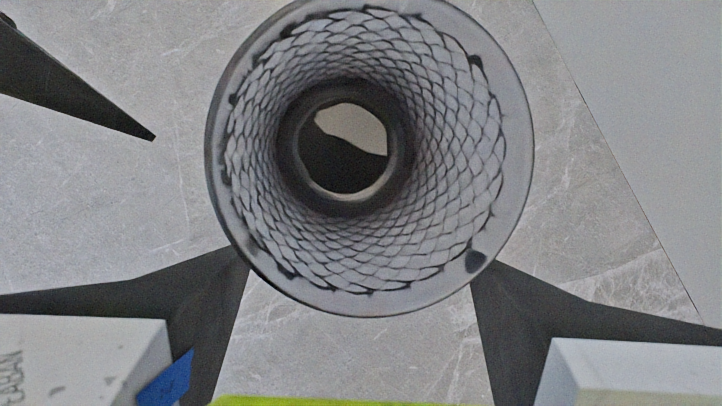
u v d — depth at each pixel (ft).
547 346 0.264
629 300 1.176
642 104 1.071
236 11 1.285
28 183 1.188
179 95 1.239
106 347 0.235
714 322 1.134
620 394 0.227
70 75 0.399
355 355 1.135
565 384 0.240
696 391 0.227
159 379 0.250
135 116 1.226
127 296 0.291
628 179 1.220
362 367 1.131
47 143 1.207
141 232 1.174
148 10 1.278
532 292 0.337
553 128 1.250
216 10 1.284
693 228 1.074
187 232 1.177
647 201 1.184
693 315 1.173
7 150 1.201
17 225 1.169
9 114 1.218
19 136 1.208
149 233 1.174
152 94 1.237
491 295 0.374
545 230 1.201
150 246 1.168
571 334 0.274
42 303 0.278
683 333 0.281
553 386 0.254
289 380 1.121
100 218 1.177
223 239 1.176
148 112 1.228
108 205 1.183
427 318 1.155
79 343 0.237
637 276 1.187
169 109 1.231
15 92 0.380
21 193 1.183
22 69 0.377
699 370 0.241
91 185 1.191
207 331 0.329
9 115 1.217
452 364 1.138
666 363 0.244
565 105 1.262
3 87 0.374
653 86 1.020
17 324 0.248
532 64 1.280
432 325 1.152
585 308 0.310
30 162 1.197
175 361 0.273
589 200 1.218
